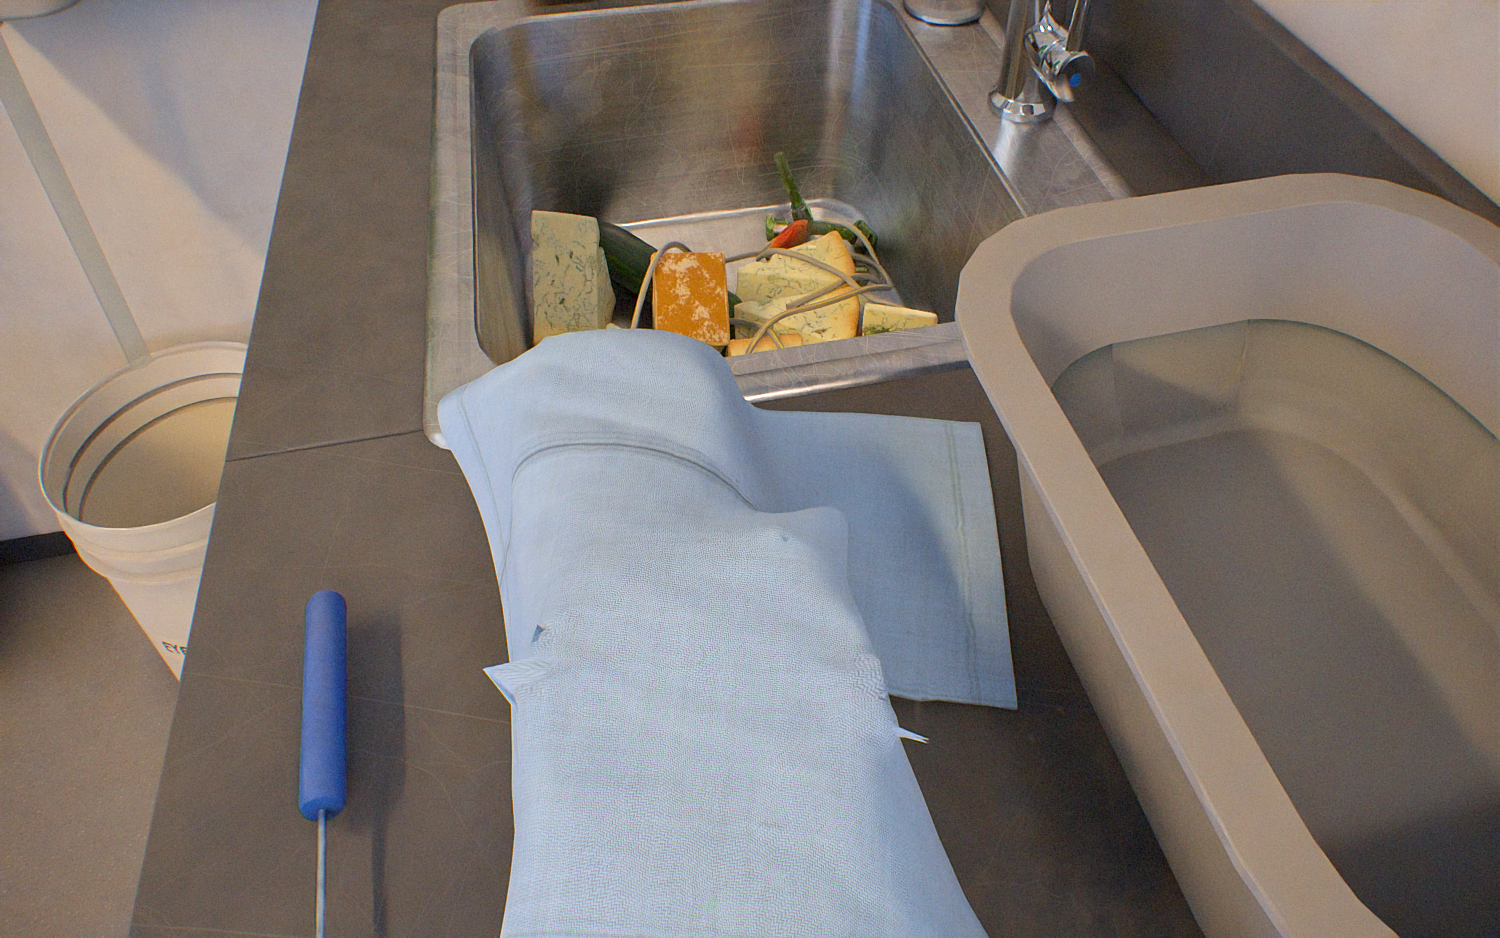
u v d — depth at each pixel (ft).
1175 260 1.394
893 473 1.577
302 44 4.006
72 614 5.034
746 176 3.008
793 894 0.767
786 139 2.969
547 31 2.644
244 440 1.620
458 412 1.412
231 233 4.419
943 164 2.438
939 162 2.460
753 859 0.778
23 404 4.700
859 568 1.444
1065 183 2.126
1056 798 1.236
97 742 4.581
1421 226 1.388
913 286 2.694
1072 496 1.042
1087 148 2.209
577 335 1.299
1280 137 1.930
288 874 1.166
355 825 1.205
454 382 1.701
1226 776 0.840
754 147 2.961
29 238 4.233
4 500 4.999
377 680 1.334
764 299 2.628
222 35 3.919
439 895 1.152
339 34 2.559
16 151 4.010
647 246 2.730
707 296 2.337
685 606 0.925
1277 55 1.911
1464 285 1.356
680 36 2.729
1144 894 1.161
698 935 0.745
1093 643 1.217
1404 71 1.709
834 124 2.962
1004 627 1.389
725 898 0.760
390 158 2.177
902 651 1.359
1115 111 2.345
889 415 1.665
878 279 2.648
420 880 1.163
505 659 1.358
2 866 4.209
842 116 2.942
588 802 0.804
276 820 1.208
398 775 1.247
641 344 1.280
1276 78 1.921
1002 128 2.272
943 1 2.641
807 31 2.800
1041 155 2.198
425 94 2.362
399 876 1.166
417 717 1.299
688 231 2.999
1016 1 2.176
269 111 4.136
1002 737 1.289
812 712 0.858
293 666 1.347
